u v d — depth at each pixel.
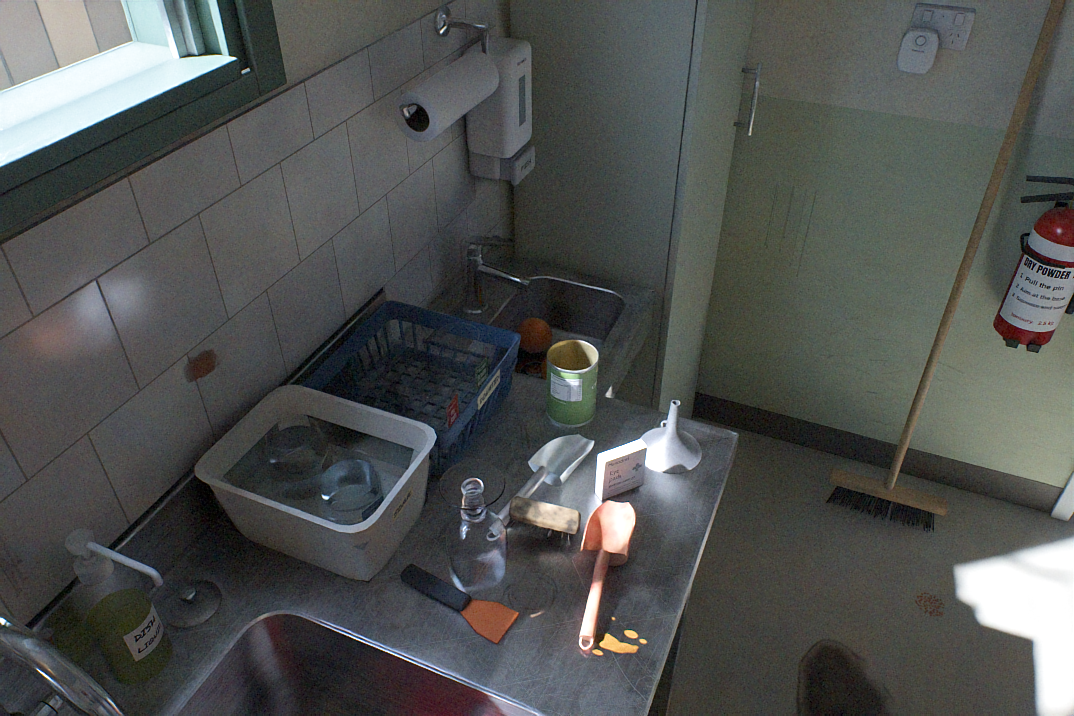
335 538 0.956
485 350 1.576
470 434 1.200
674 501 1.125
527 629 0.968
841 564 2.140
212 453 1.025
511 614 0.979
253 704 1.018
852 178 1.970
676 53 1.456
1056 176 1.790
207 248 0.969
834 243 2.082
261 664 1.014
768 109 1.957
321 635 0.991
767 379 2.402
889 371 2.226
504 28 1.568
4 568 0.817
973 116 1.789
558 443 1.182
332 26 1.094
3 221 0.725
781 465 2.424
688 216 1.699
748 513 2.278
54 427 0.831
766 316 2.283
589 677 0.919
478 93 1.264
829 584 2.091
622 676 0.920
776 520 2.258
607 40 1.492
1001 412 2.162
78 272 0.812
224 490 0.993
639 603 0.996
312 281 1.179
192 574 1.031
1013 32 1.672
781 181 2.045
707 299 2.261
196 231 0.946
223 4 0.913
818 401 2.374
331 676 1.039
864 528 2.235
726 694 1.857
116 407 0.900
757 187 2.079
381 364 1.341
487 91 1.295
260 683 1.023
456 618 0.980
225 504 1.024
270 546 1.057
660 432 1.184
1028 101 1.689
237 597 1.004
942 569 2.127
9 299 0.751
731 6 1.580
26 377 0.787
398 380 1.324
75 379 0.840
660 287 1.751
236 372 1.073
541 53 1.558
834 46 1.821
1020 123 1.712
